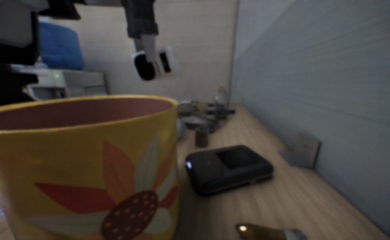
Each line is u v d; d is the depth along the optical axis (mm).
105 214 55
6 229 108
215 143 244
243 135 281
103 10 1077
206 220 112
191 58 1089
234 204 126
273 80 313
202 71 1107
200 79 1128
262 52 399
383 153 112
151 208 69
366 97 125
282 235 92
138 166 58
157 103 114
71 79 947
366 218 119
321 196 138
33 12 356
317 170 174
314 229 108
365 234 107
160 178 70
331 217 118
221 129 313
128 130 50
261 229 96
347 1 150
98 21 1106
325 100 167
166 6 1008
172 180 83
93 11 1089
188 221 111
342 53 150
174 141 82
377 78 118
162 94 1213
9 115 68
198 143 224
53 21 1156
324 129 166
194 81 1140
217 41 1028
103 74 1234
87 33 1146
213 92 1145
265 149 226
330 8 170
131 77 1206
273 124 301
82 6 1090
